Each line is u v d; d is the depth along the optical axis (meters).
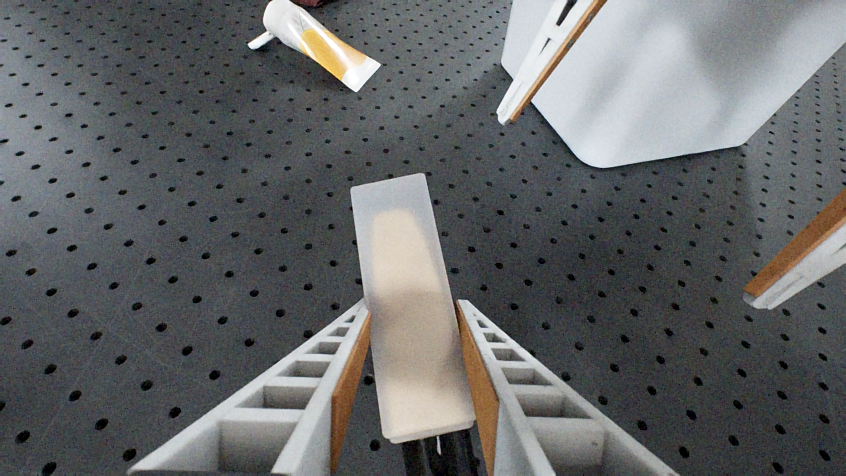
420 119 0.408
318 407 0.069
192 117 0.373
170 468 0.054
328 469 0.075
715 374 0.261
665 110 0.337
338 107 0.407
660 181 0.384
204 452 0.061
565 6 0.104
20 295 0.247
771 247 0.342
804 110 0.506
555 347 0.261
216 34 0.476
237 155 0.346
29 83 0.381
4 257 0.262
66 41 0.433
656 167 0.398
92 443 0.201
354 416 0.222
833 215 0.094
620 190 0.369
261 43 0.442
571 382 0.247
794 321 0.295
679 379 0.256
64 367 0.223
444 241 0.309
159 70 0.416
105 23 0.465
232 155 0.346
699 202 0.370
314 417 0.065
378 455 0.211
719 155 0.422
